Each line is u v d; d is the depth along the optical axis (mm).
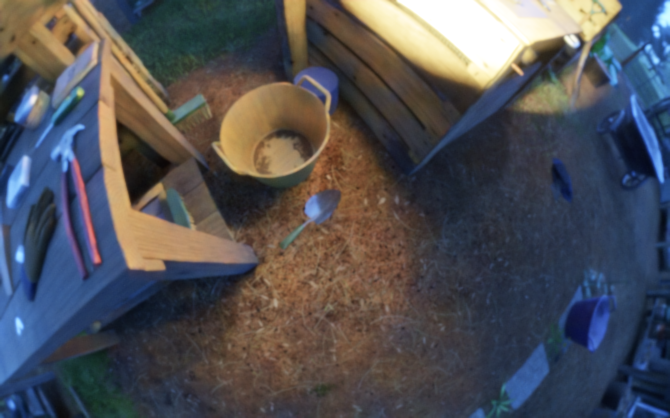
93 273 216
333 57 1006
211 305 1023
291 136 1173
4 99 226
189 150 928
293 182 1046
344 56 923
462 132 1112
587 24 550
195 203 914
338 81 1022
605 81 1162
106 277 215
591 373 722
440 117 668
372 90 924
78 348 613
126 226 252
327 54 1031
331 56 1014
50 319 196
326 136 859
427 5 399
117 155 376
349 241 1074
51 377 769
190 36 1302
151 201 909
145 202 897
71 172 246
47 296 204
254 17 1329
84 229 214
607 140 1228
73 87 293
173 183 932
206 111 914
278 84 912
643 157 619
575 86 1121
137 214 335
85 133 260
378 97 920
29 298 187
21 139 284
